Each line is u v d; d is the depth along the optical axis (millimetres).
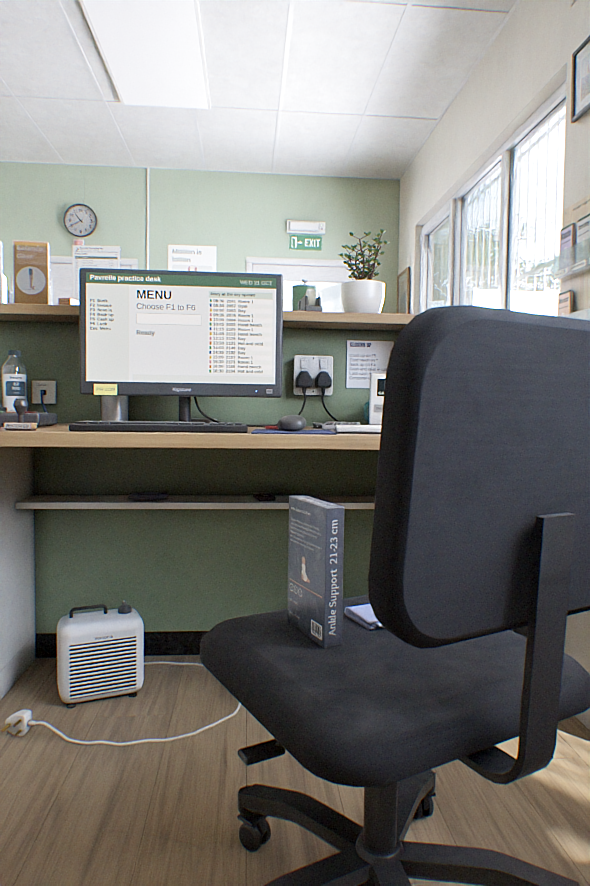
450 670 798
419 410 548
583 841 1136
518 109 3097
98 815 1190
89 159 5176
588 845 1126
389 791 892
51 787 1275
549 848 1117
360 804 1236
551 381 630
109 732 1495
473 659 834
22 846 1102
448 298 4292
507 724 721
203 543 1949
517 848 1116
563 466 661
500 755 732
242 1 3123
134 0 3077
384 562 576
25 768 1340
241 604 1970
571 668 822
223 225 5413
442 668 804
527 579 660
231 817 1191
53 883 1018
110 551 1925
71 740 1445
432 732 672
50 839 1122
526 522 645
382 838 894
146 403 1911
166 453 1924
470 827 1171
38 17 3272
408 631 590
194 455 1932
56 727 1514
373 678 771
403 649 866
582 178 2495
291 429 1426
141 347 1632
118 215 5333
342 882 864
